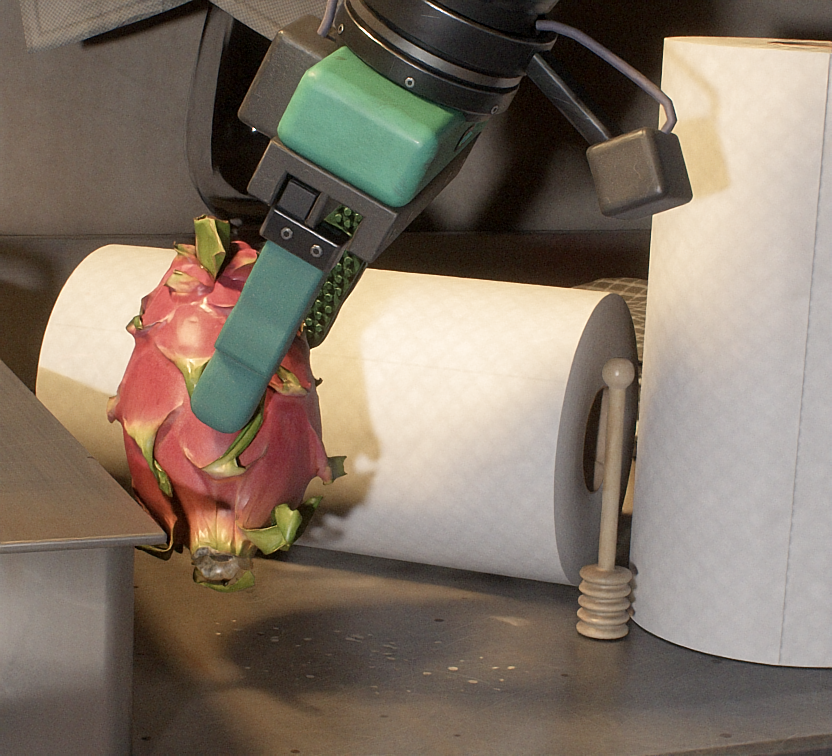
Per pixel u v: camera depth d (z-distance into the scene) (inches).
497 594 34.03
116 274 35.69
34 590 24.49
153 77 47.86
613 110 52.14
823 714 29.13
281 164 25.85
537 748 27.47
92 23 40.78
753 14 52.95
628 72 25.89
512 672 30.35
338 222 29.90
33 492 26.19
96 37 47.20
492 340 32.96
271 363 27.04
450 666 30.50
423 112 25.73
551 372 32.38
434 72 25.99
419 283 34.47
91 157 47.75
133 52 47.57
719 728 28.45
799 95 29.37
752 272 30.11
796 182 29.61
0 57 46.54
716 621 31.30
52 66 46.99
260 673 29.87
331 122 25.46
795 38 53.52
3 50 46.53
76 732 25.06
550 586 34.58
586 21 51.36
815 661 31.01
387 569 35.15
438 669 30.35
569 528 33.33
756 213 29.93
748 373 30.39
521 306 33.44
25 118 47.03
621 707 29.10
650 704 29.27
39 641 24.64
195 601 33.00
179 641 31.08
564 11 51.10
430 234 50.38
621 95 52.13
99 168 47.87
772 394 30.30
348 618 32.49
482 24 27.95
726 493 30.88
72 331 35.14
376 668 30.28
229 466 27.99
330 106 25.39
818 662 31.01
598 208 52.57
